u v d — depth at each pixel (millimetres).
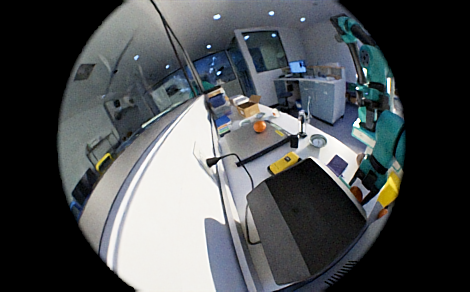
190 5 494
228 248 147
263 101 2890
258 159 437
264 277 90
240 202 307
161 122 206
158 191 81
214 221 175
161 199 79
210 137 617
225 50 3051
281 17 1116
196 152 266
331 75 1019
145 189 66
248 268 102
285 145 437
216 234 149
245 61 2306
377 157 58
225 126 785
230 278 73
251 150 431
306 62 2428
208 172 289
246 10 899
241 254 135
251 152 421
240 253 137
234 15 1040
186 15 685
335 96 1060
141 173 79
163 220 65
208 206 191
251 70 2383
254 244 167
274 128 496
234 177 406
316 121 1723
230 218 220
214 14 889
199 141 357
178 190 115
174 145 158
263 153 431
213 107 1029
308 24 1182
